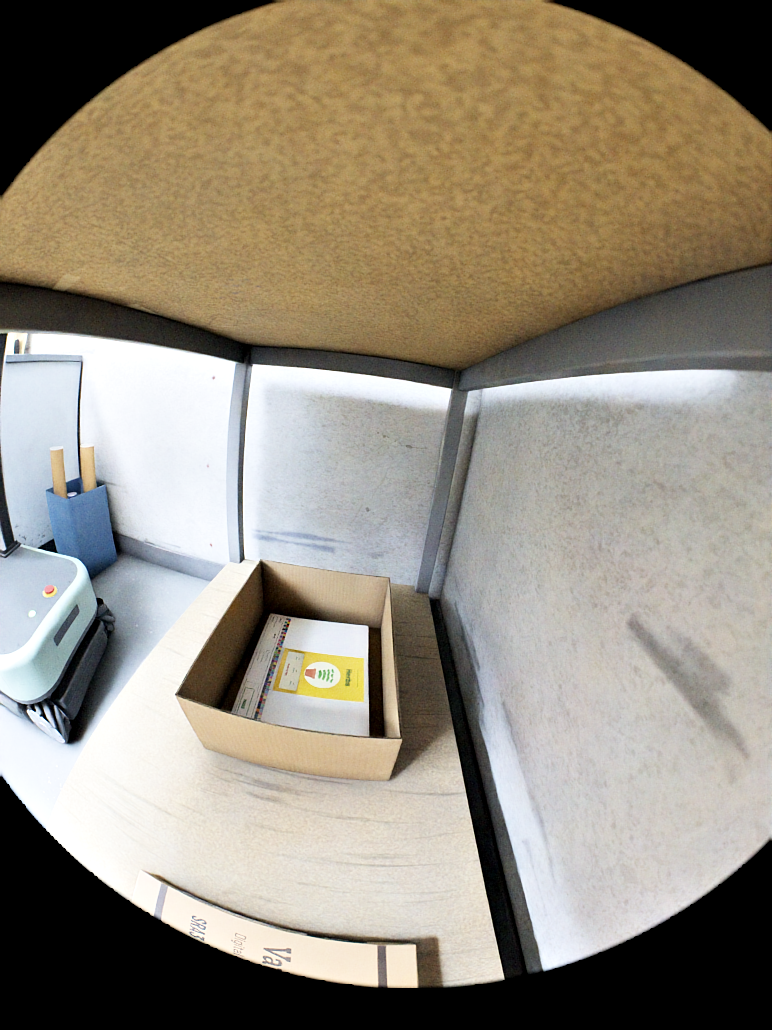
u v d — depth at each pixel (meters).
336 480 0.957
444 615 0.971
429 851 0.206
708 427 0.182
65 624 0.332
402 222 0.142
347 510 0.984
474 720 0.547
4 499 0.316
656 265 0.108
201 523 0.963
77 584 0.424
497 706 0.471
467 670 0.664
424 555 0.852
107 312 0.226
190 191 0.085
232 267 0.207
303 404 0.892
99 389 0.792
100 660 0.466
